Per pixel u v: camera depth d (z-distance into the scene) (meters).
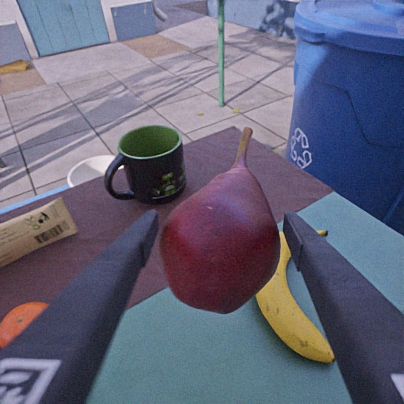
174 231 0.152
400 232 1.062
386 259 0.362
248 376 0.275
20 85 2.878
